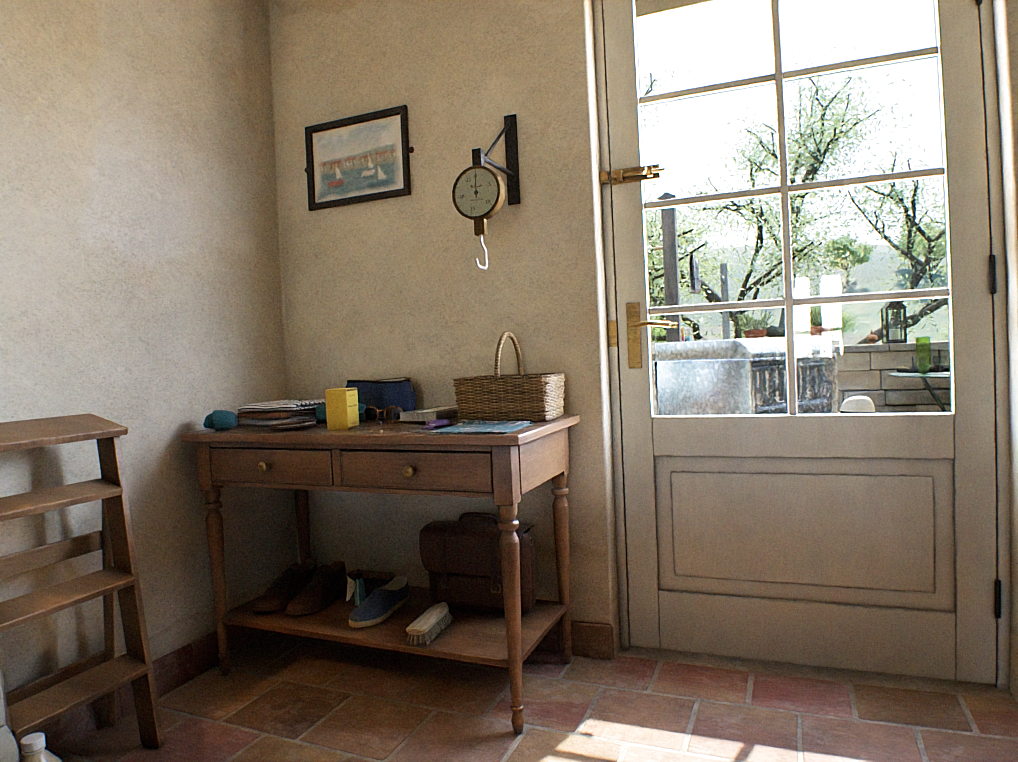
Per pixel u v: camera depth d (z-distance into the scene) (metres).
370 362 2.332
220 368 2.182
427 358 2.244
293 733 1.696
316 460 1.835
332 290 2.380
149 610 1.902
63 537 1.678
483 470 1.641
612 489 2.082
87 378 1.755
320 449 1.834
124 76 1.875
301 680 1.987
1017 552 1.644
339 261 2.363
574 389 2.052
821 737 1.564
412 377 2.269
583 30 1.989
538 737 1.637
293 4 2.393
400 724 1.722
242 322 2.278
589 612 2.066
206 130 2.151
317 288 2.405
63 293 1.700
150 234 1.948
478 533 1.936
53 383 1.669
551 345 2.074
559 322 2.061
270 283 2.409
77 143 1.742
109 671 1.566
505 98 2.095
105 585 1.554
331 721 1.749
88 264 1.766
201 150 2.130
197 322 2.101
